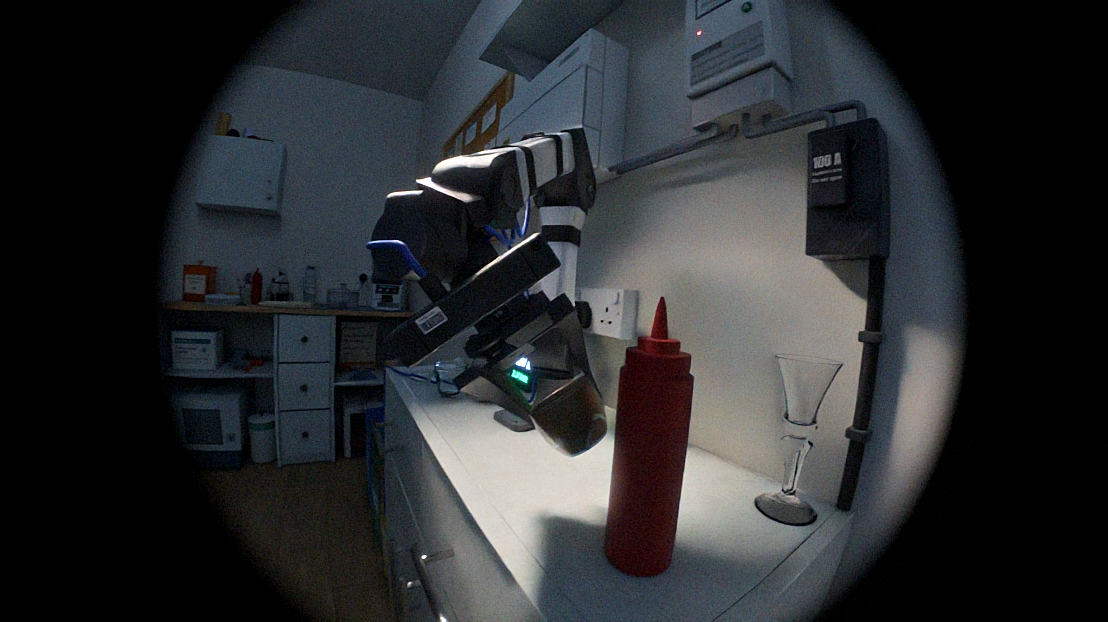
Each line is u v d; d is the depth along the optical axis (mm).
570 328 294
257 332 2000
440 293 235
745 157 456
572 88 630
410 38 1747
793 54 394
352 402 2025
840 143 307
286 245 2063
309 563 1093
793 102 399
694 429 508
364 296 2344
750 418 438
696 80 454
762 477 409
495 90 1195
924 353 287
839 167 309
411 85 2229
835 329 361
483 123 1276
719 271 486
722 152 485
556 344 545
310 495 1512
